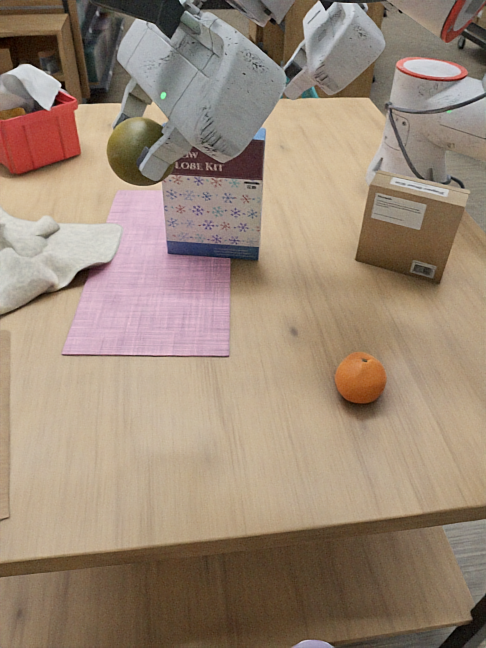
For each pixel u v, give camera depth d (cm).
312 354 66.8
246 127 35.2
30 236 80.5
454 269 81.1
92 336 67.8
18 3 273.0
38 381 62.3
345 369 59.3
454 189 72.9
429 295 76.2
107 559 48.5
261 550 99.3
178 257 81.1
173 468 54.2
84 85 303.6
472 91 82.2
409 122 88.9
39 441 56.1
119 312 71.4
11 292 70.7
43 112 96.0
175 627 88.9
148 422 58.4
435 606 92.3
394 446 56.8
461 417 59.9
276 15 37.8
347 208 93.9
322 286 77.1
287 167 105.2
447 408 60.8
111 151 42.0
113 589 93.3
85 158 106.3
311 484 53.2
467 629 92.8
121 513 50.3
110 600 91.9
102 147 110.3
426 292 76.7
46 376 63.0
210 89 34.0
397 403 61.2
